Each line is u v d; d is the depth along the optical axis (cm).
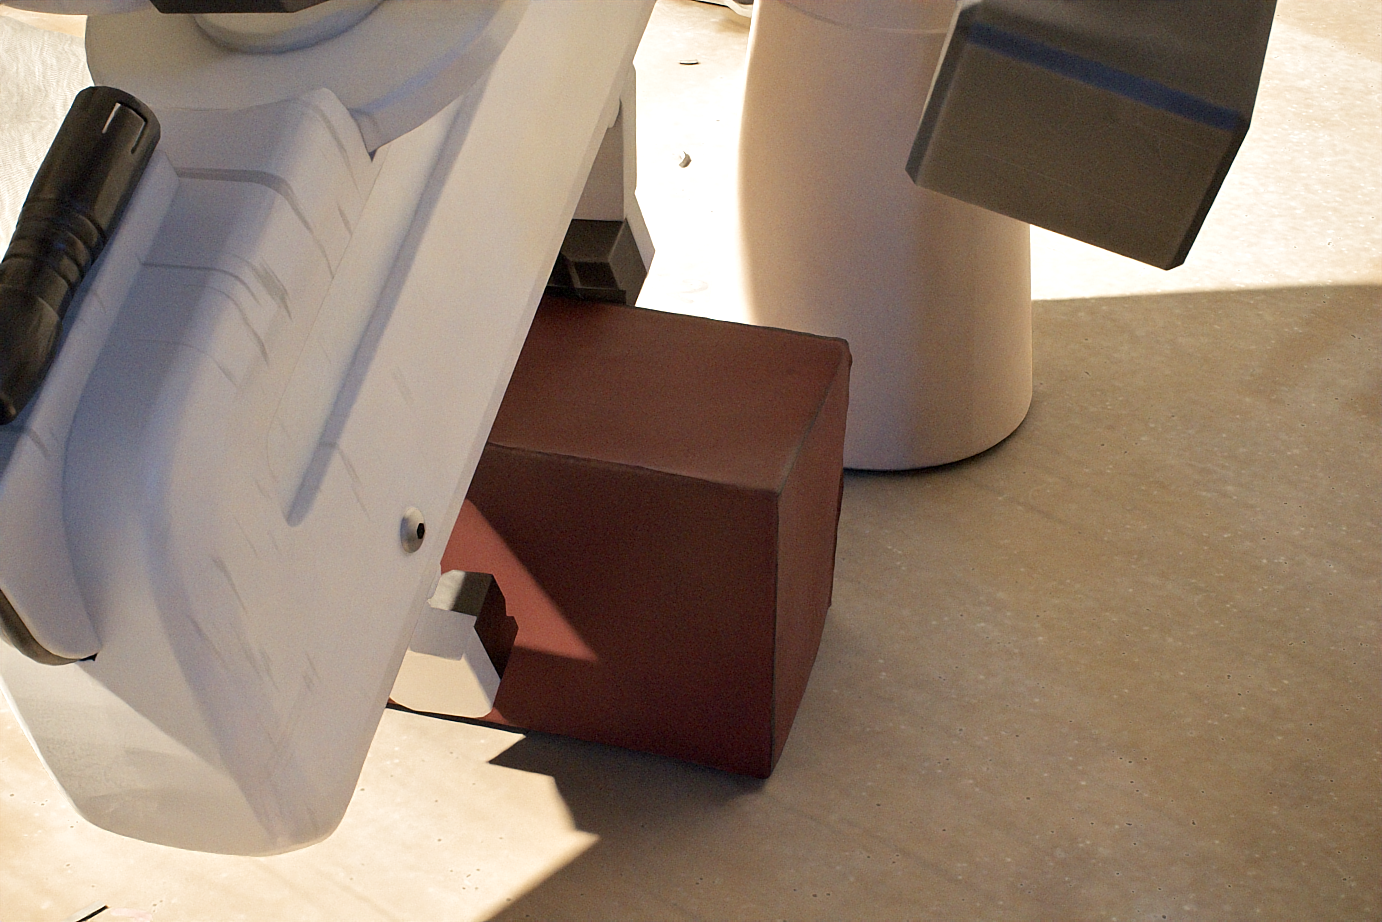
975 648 52.0
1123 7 30.5
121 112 37.0
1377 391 60.0
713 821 47.8
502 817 47.7
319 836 40.6
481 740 49.3
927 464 56.6
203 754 38.5
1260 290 63.4
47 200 36.3
